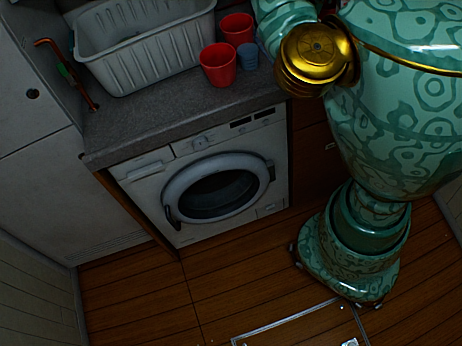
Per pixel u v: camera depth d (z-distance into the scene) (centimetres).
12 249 124.1
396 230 95.9
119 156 95.0
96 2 113.6
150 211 130.5
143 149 96.1
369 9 43.7
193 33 95.5
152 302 161.4
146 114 99.8
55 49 83.4
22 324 109.4
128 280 169.2
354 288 125.6
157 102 101.7
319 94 53.0
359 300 126.6
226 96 98.3
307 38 47.1
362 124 54.0
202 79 103.6
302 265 146.7
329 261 120.1
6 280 111.7
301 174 142.6
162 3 112.2
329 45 47.0
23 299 117.6
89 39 108.3
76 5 111.3
